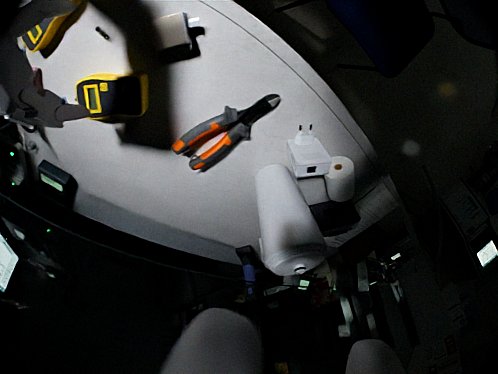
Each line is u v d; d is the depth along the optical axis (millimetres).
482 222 1385
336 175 346
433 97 985
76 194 365
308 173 304
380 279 1328
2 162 207
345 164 352
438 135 1273
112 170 336
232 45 214
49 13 54
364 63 863
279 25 720
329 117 310
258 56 229
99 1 119
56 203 388
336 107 296
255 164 374
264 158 365
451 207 1919
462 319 663
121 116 261
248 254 598
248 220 507
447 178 1824
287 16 684
